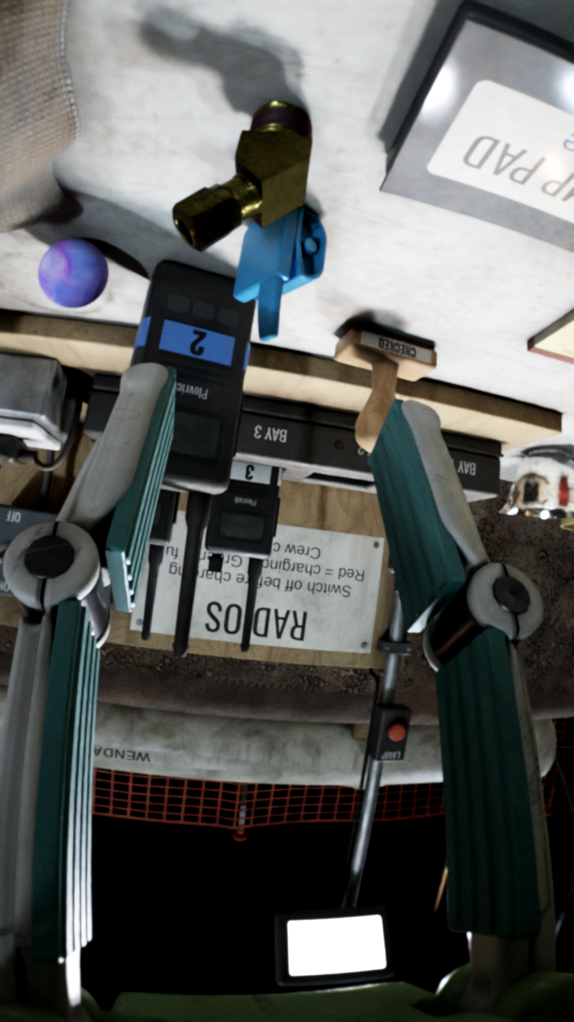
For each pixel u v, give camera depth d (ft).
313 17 0.332
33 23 0.298
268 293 0.597
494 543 4.235
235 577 1.925
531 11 0.279
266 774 4.855
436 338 0.957
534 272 0.669
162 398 0.371
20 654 0.240
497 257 0.655
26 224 0.606
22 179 0.476
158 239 0.730
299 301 0.892
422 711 4.159
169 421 0.405
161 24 0.347
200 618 1.885
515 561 4.268
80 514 0.286
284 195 0.453
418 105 0.391
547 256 0.623
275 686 3.972
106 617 0.307
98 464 0.316
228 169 0.558
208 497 0.815
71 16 0.331
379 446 0.450
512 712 0.244
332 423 1.344
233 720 5.000
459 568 0.309
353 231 0.659
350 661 1.963
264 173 0.414
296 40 0.360
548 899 0.175
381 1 0.305
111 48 0.374
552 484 1.520
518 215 0.491
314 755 4.923
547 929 0.178
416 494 0.363
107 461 0.317
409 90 0.401
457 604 0.316
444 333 0.929
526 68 0.301
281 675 3.991
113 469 0.311
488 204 0.485
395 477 0.406
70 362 1.192
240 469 1.391
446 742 0.290
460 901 0.218
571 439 1.456
